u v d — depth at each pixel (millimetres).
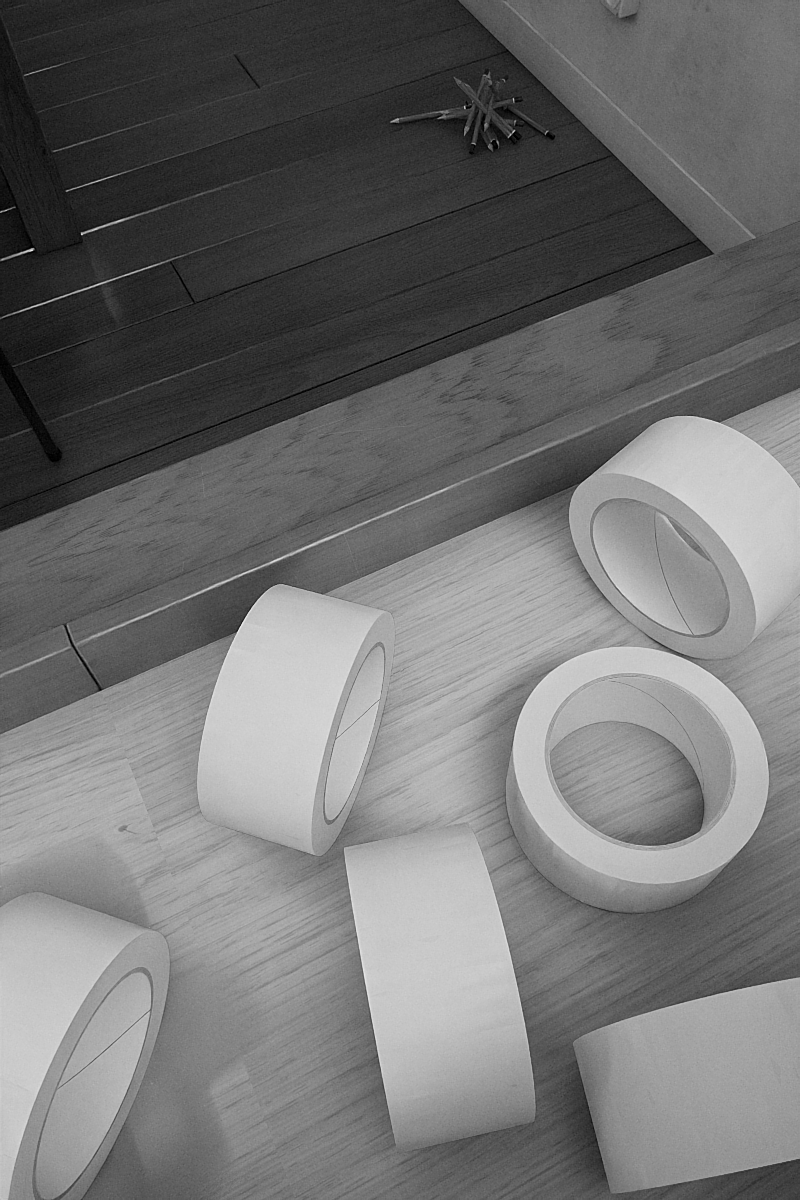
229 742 375
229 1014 413
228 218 1899
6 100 1612
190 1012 414
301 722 370
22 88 1609
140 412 1647
